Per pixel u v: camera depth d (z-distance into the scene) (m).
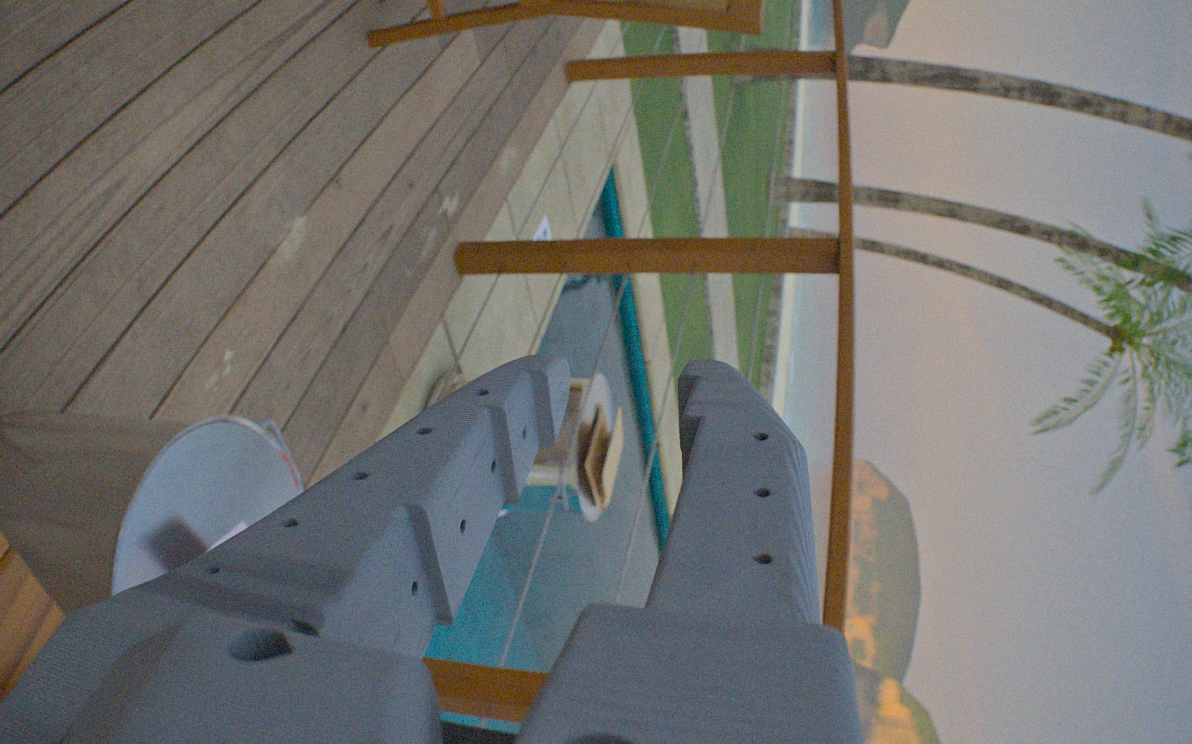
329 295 1.918
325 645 0.058
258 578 0.080
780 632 0.058
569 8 1.869
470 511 0.103
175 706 0.051
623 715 0.050
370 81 2.039
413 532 0.093
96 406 1.258
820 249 2.274
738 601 0.075
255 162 1.636
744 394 0.106
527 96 3.065
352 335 2.018
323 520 0.089
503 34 2.829
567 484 2.263
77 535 0.808
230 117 1.549
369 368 2.096
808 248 2.285
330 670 0.055
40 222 1.129
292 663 0.056
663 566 0.081
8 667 0.285
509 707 1.466
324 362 1.910
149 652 0.059
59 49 1.134
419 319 2.341
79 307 1.217
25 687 0.062
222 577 0.080
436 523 0.094
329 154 1.890
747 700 0.051
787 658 0.055
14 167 1.070
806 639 0.057
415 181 2.291
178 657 0.055
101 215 1.252
